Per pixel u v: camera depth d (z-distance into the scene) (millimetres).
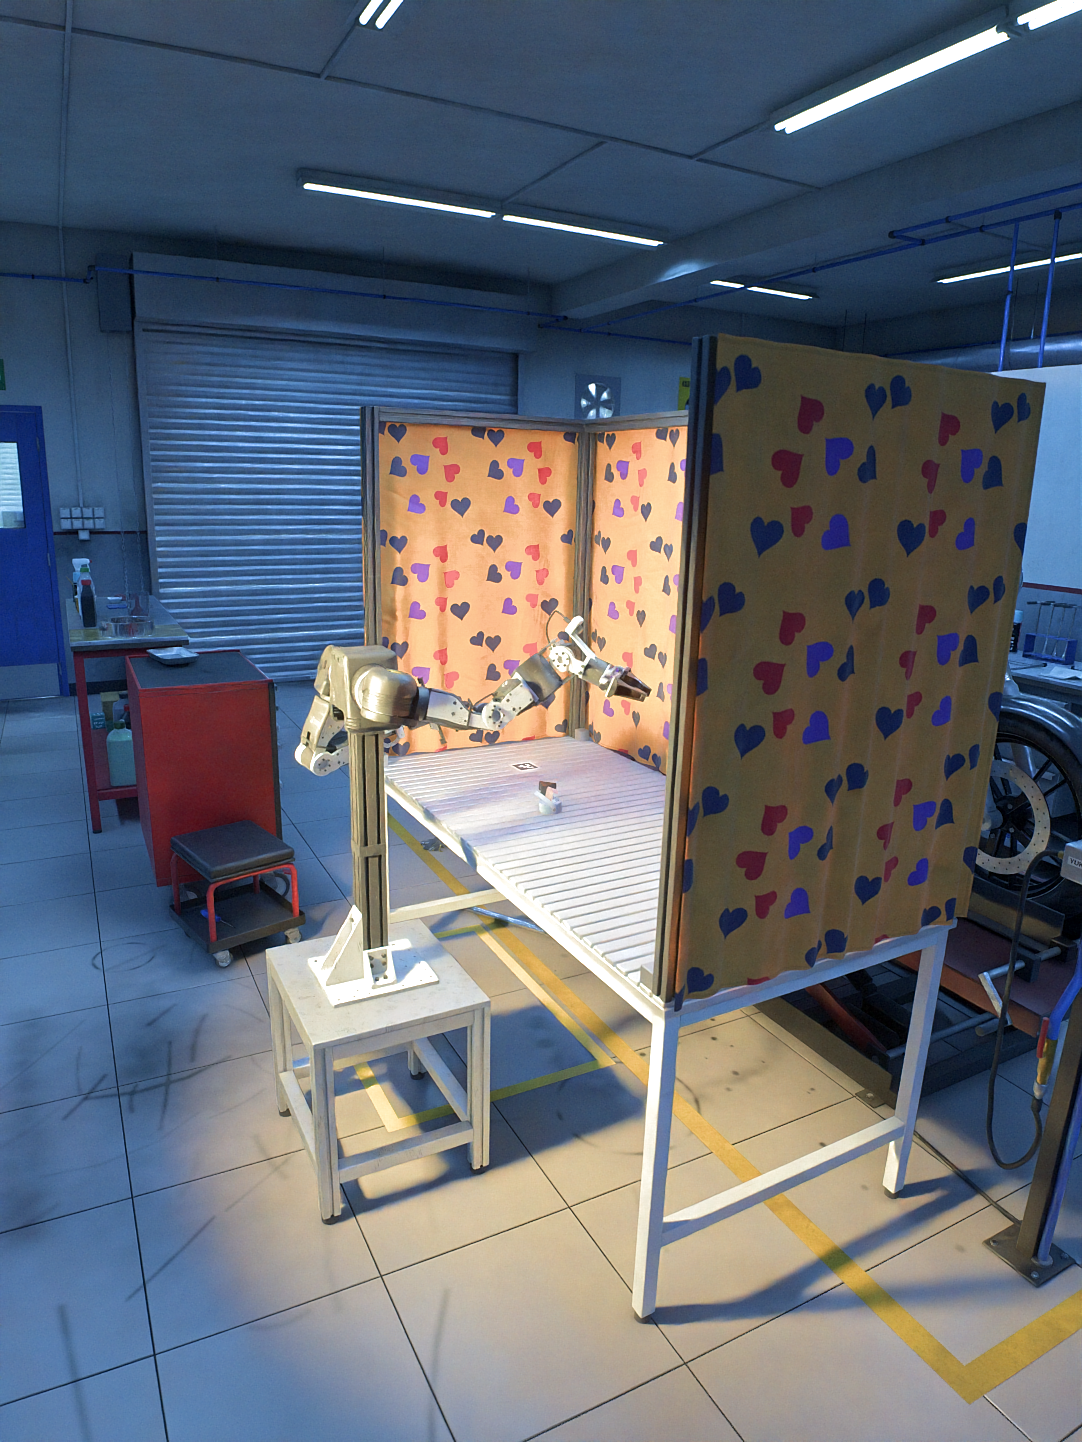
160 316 6211
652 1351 1701
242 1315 1752
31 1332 1685
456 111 4131
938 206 4482
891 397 1448
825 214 5026
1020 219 4283
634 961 1690
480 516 2876
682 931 1490
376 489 2643
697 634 1390
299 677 7505
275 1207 2032
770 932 1604
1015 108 3833
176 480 6759
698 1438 1533
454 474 2804
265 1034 2688
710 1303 1810
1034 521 4188
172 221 5957
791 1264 1908
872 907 1721
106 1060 2534
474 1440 1522
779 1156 2234
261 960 3109
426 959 2209
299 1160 2182
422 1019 1968
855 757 1608
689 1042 2705
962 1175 2155
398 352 7299
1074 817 4159
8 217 5810
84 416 6404
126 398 6500
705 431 1309
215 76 3764
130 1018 2742
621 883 2025
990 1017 2727
